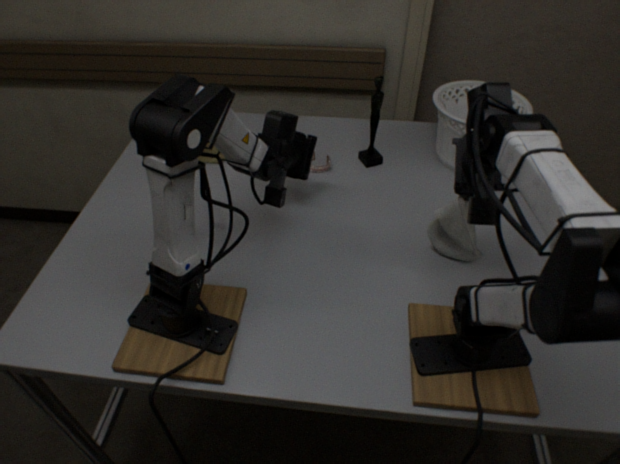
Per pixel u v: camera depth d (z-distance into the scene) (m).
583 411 0.723
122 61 1.497
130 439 1.406
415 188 1.141
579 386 0.754
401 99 1.500
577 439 1.380
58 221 2.130
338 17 1.349
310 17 1.360
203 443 1.395
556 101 1.570
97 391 1.522
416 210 1.081
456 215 0.859
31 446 1.390
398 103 1.511
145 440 1.403
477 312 0.661
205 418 1.452
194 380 0.768
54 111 1.702
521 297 0.545
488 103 0.636
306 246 1.001
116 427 1.433
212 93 0.619
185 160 0.611
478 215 0.695
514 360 0.761
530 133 0.550
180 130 0.581
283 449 1.380
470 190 0.755
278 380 0.774
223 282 0.931
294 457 1.362
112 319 0.868
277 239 1.018
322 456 1.363
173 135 0.585
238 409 1.473
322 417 1.450
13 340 0.836
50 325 0.860
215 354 0.791
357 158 1.237
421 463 1.342
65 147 1.819
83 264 0.972
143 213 1.088
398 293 0.904
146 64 1.495
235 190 1.146
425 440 1.391
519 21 1.404
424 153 1.250
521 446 1.370
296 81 1.477
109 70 1.525
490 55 1.489
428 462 1.344
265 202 0.956
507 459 1.344
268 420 1.445
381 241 1.009
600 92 1.527
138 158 1.254
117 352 0.816
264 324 0.856
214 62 1.464
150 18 1.416
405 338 0.829
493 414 0.724
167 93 0.629
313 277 0.937
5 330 0.852
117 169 1.219
